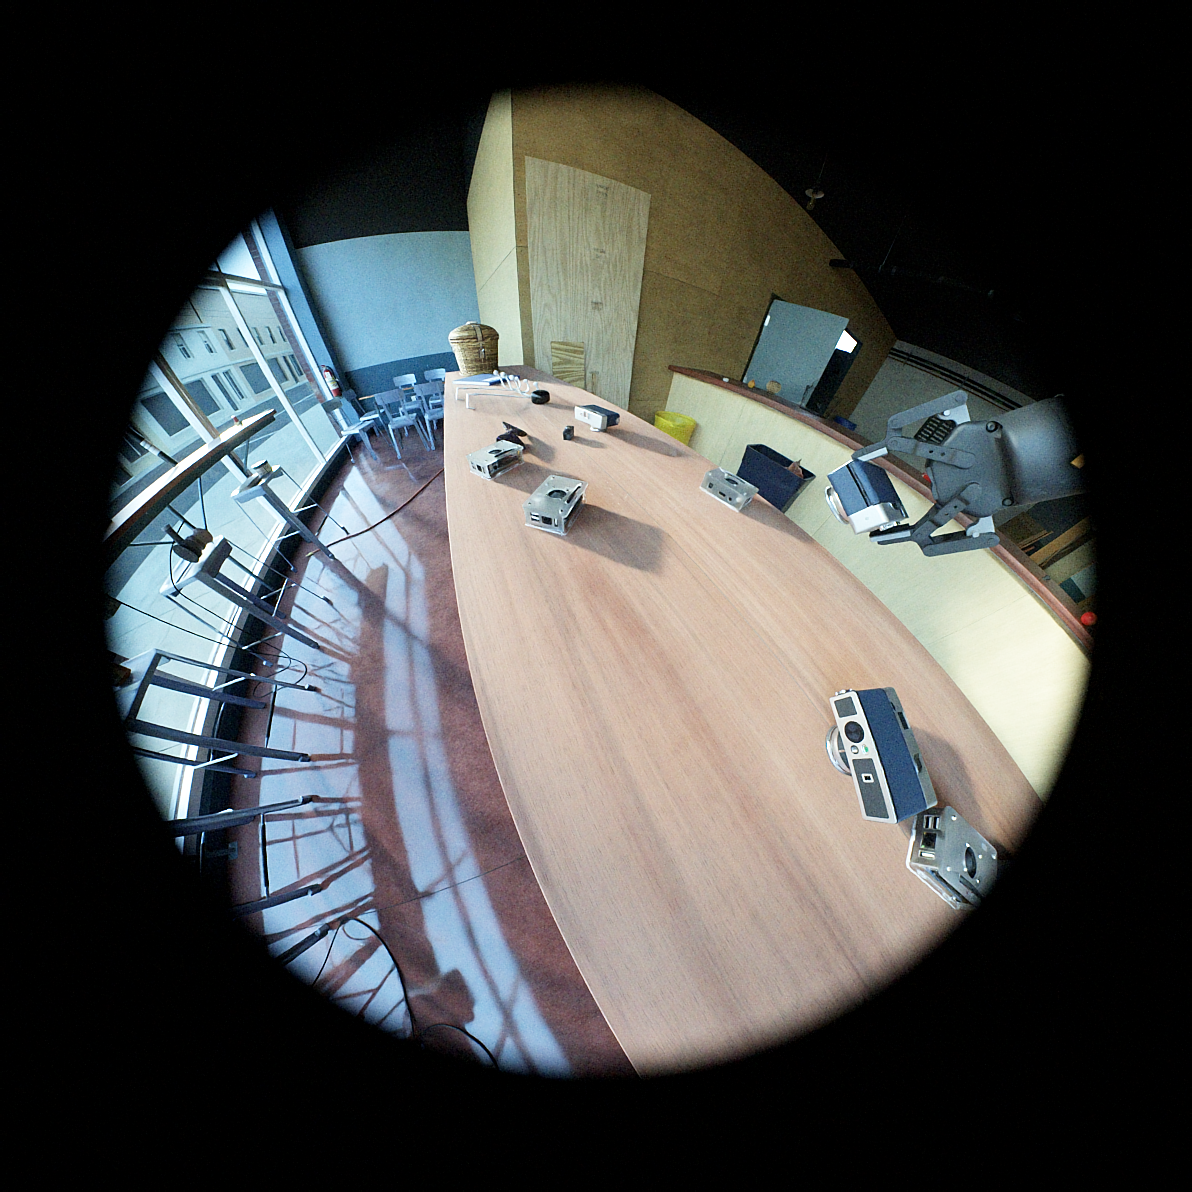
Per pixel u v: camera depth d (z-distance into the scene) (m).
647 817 0.148
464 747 0.950
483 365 1.131
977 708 0.812
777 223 1.255
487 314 2.356
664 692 0.210
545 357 1.680
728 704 0.205
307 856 0.521
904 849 0.110
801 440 1.542
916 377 3.196
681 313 1.835
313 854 0.534
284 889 0.408
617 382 2.098
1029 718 0.537
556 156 0.678
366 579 1.460
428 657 1.191
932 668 0.230
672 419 2.510
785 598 0.292
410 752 0.895
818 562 0.348
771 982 0.069
